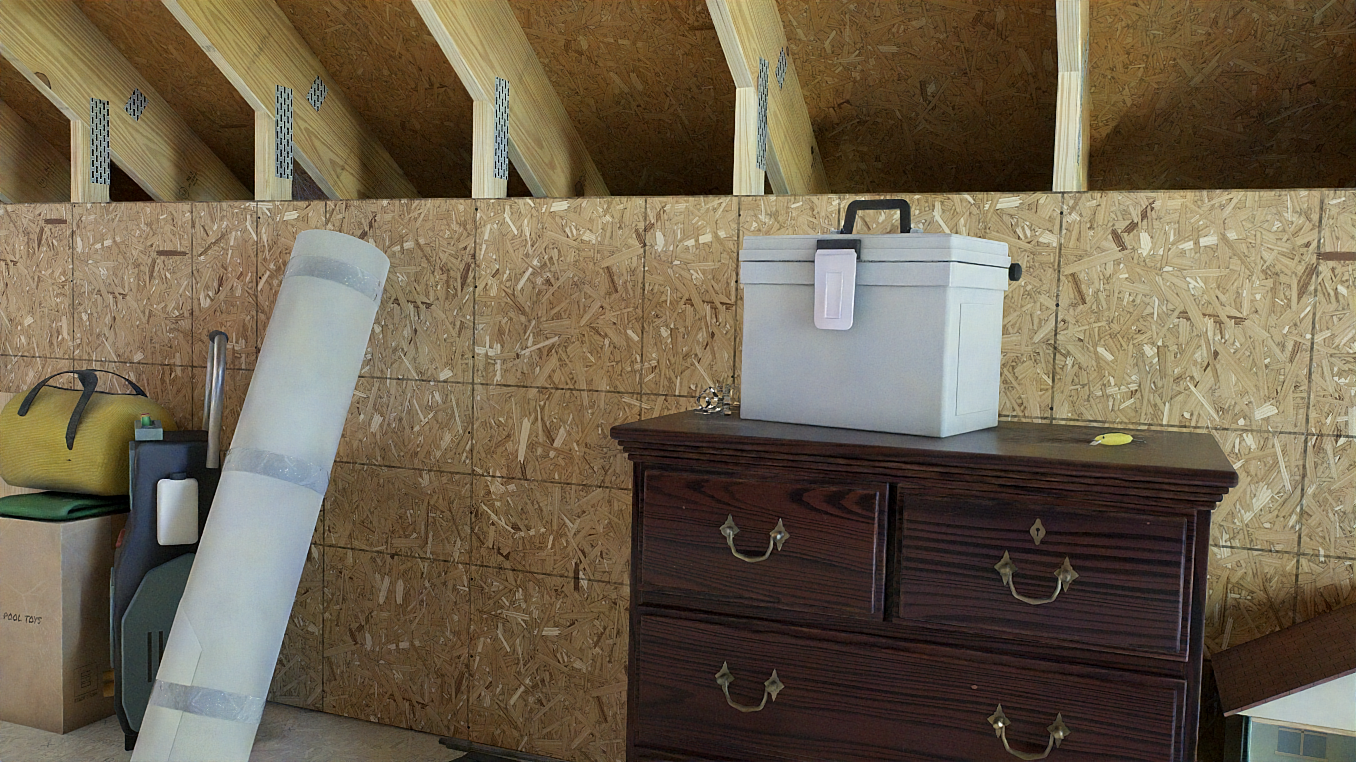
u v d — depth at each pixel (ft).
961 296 5.533
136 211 9.370
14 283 9.955
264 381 7.579
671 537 5.528
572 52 8.595
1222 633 6.435
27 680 8.471
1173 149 8.012
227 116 10.415
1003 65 7.709
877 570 5.183
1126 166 8.266
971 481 4.992
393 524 8.560
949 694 5.056
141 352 9.432
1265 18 6.899
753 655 5.399
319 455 7.578
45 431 8.596
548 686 8.124
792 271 5.871
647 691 5.622
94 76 9.707
